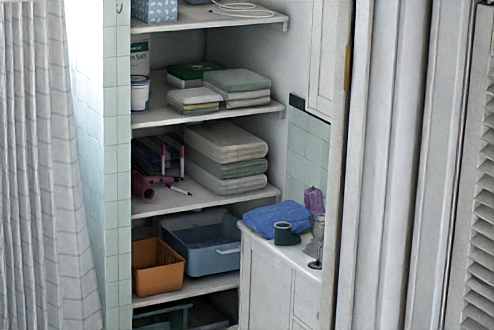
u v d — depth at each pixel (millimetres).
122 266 4101
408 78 1979
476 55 1878
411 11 1936
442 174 1972
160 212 4147
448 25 1900
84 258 3997
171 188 4366
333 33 3611
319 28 3673
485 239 1942
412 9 1936
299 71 4159
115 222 4028
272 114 4339
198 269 4410
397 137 2009
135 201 4223
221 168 4268
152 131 4861
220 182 4286
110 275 4087
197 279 4450
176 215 4672
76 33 4012
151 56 4745
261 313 3922
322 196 3983
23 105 3677
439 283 2038
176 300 4608
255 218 3876
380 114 2034
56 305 3955
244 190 4343
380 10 1989
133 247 4481
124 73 3860
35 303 3899
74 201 3896
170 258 4572
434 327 2068
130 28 3859
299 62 4150
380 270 2111
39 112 3757
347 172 2170
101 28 3776
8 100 3666
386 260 2091
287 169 4329
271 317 3857
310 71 3761
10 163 3740
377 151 2059
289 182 4331
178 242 4461
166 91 4420
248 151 4294
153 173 4537
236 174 4302
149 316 4994
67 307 4038
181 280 4332
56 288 3930
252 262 3932
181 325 4632
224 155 4245
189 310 5036
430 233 2027
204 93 4186
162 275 4277
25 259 3866
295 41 4156
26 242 3839
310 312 3592
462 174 1955
